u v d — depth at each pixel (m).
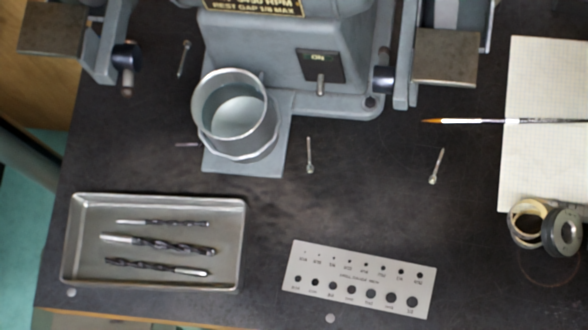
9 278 1.656
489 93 0.745
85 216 0.728
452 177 0.728
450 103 0.744
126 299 0.713
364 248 0.716
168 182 0.736
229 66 0.698
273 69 0.694
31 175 1.236
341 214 0.724
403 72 0.579
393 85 0.583
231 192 0.732
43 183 1.278
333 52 0.645
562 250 0.679
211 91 0.682
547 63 0.749
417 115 0.743
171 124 0.749
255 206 0.728
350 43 0.657
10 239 1.675
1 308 1.642
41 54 0.568
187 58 0.764
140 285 0.689
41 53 0.567
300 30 0.618
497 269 0.708
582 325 0.694
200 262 0.715
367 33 0.721
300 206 0.727
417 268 0.708
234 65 0.695
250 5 0.571
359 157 0.735
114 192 0.736
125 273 0.715
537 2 0.765
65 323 1.577
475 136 0.736
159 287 0.689
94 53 0.589
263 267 0.715
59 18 0.572
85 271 0.717
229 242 0.718
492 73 0.750
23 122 1.681
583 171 0.724
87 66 0.581
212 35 0.641
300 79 0.709
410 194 0.726
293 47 0.647
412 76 0.553
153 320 0.724
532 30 0.758
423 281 0.705
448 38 0.558
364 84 0.724
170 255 0.717
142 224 0.720
